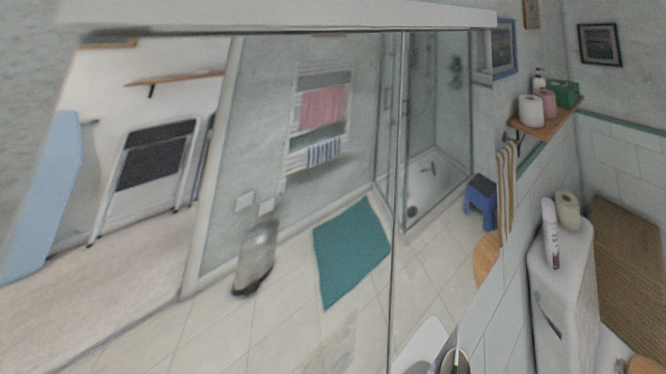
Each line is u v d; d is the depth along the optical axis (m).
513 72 0.889
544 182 0.981
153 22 0.163
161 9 0.167
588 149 1.366
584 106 1.422
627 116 1.242
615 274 0.942
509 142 0.737
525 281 0.759
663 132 1.109
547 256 0.741
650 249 0.966
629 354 0.750
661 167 1.103
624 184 1.209
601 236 1.030
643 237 1.020
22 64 0.203
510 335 0.659
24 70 0.204
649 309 0.851
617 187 1.231
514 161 0.711
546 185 0.992
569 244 0.808
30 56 0.206
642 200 1.144
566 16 1.585
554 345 0.661
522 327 0.710
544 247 0.798
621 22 1.317
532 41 1.128
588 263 0.797
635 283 0.891
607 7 1.385
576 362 0.623
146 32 0.183
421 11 0.365
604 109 1.333
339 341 0.237
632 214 1.149
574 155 1.354
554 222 0.749
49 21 0.215
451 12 0.423
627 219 1.119
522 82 0.976
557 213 0.915
